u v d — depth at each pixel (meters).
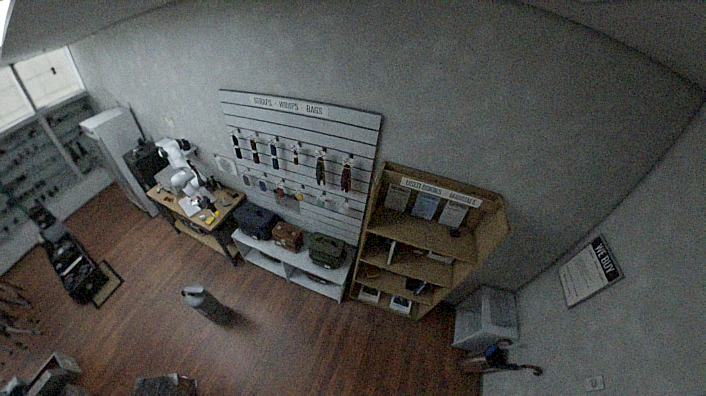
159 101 1.800
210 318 1.711
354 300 2.206
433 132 1.114
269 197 2.028
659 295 0.491
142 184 2.376
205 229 1.906
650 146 0.615
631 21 0.288
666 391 0.301
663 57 0.360
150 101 1.858
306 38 1.025
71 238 2.084
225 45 1.194
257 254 2.427
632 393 0.423
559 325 1.030
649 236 0.618
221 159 1.976
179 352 1.606
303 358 1.741
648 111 0.552
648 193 0.665
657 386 0.343
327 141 1.381
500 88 0.843
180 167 1.570
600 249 0.905
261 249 1.988
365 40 0.941
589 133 0.754
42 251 1.997
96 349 1.398
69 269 1.663
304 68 1.141
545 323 1.158
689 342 0.301
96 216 2.659
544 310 1.220
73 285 1.574
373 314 2.098
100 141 1.815
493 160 1.068
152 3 0.939
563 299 1.085
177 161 1.541
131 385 1.275
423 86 0.985
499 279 1.631
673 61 0.333
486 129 0.986
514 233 1.293
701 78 0.286
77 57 1.914
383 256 1.638
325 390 1.546
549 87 0.739
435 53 0.867
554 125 0.821
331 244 1.820
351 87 1.124
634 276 0.647
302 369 1.667
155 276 2.141
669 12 0.160
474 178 1.180
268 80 1.267
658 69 0.446
